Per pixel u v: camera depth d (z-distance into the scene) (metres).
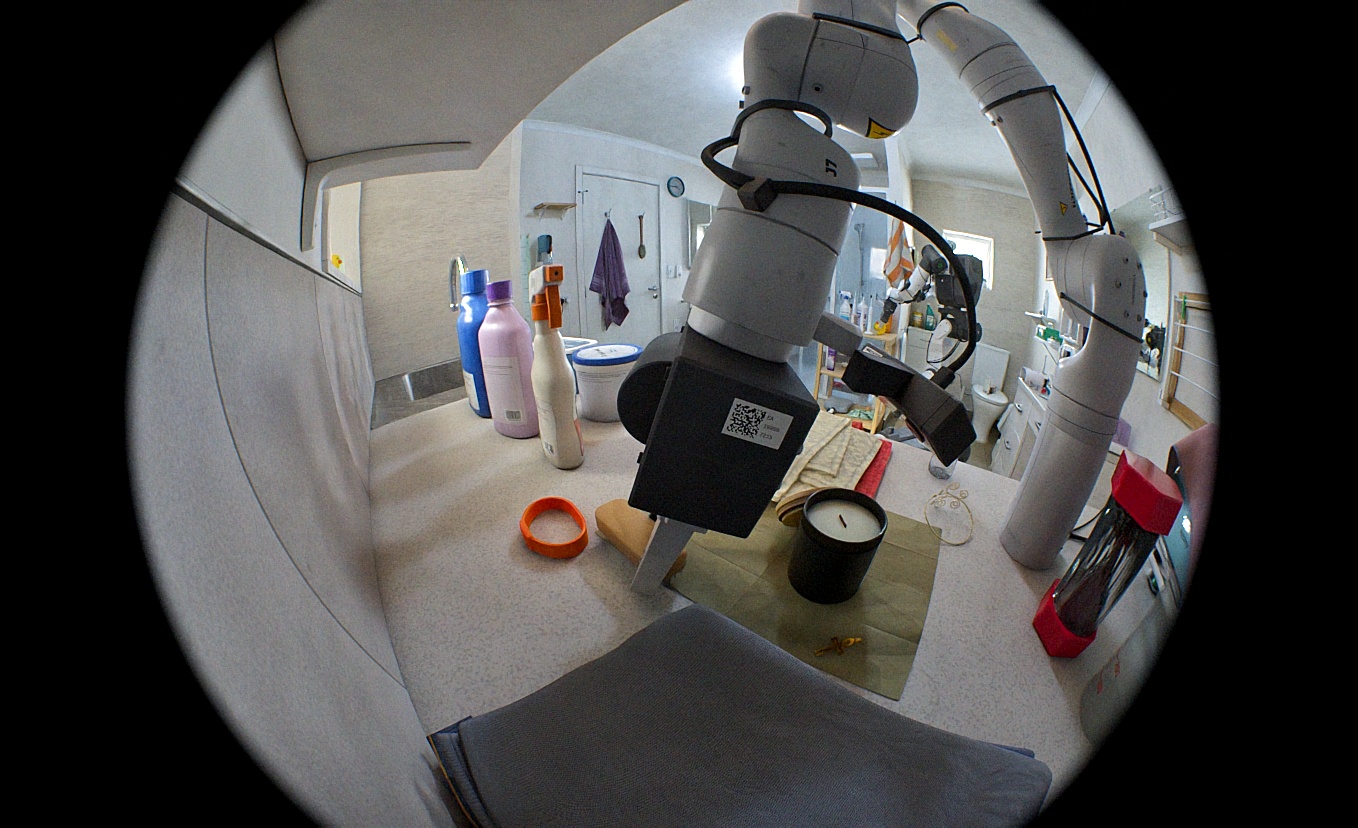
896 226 1.874
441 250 0.943
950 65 0.115
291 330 0.144
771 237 0.135
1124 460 0.076
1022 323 1.941
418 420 0.565
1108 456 0.434
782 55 0.098
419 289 0.928
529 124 1.711
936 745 0.062
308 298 0.192
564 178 2.097
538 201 2.027
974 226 2.010
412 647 0.161
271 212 0.087
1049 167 0.102
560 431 0.398
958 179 1.911
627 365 0.523
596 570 0.267
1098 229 0.088
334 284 0.328
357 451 0.335
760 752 0.089
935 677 0.133
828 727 0.094
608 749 0.091
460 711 0.127
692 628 0.148
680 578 0.259
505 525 0.314
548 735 0.093
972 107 0.823
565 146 1.993
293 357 0.146
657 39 0.945
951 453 0.139
